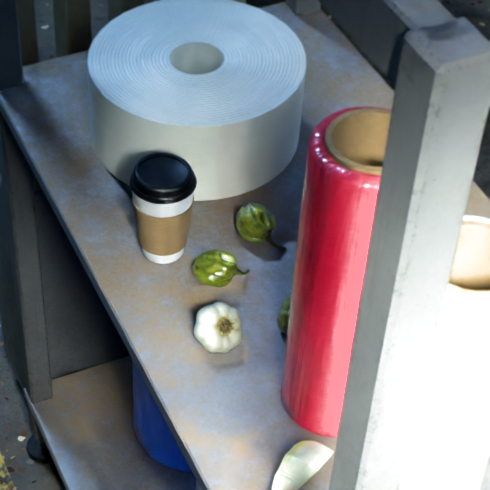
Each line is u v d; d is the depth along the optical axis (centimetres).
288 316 124.0
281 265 132.9
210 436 118.1
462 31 59.9
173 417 119.7
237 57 140.5
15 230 170.7
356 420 78.6
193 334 126.7
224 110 134.3
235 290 130.7
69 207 139.7
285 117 137.1
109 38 143.4
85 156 145.4
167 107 134.9
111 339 201.7
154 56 140.9
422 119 60.7
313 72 155.0
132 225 137.5
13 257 175.9
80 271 188.5
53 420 194.8
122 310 129.1
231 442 117.6
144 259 134.0
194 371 123.5
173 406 120.6
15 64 152.2
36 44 167.0
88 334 198.8
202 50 143.2
